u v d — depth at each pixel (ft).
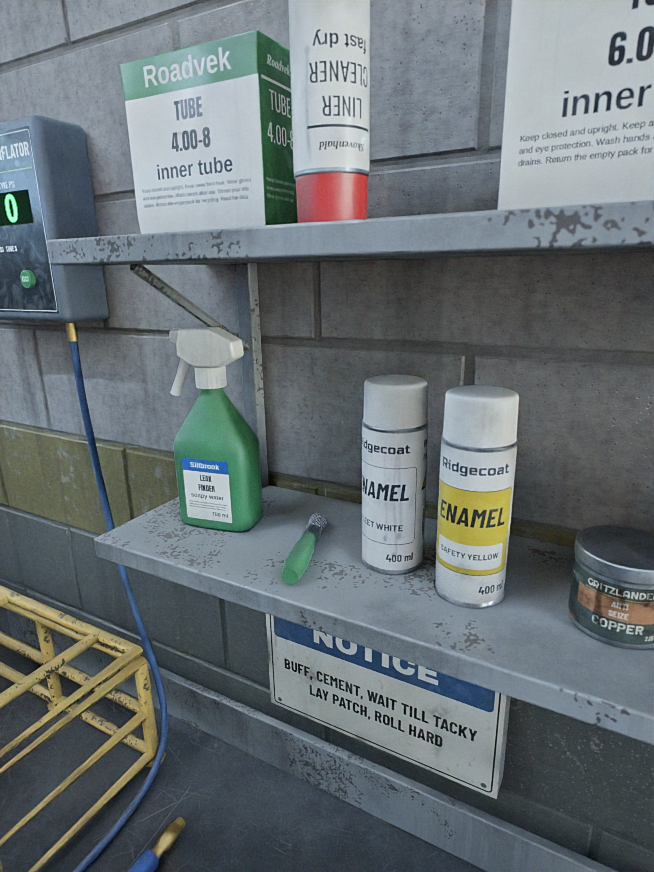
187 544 2.119
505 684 1.439
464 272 1.976
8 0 2.689
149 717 3.036
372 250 1.301
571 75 1.249
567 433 1.952
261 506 2.278
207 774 3.043
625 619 1.470
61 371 3.259
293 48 1.453
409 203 2.005
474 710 2.307
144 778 3.027
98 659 3.699
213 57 1.680
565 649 1.500
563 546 2.047
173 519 2.335
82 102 2.628
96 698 2.704
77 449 3.388
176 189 1.870
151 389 2.926
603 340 1.817
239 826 2.755
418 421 1.745
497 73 1.763
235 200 1.780
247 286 2.366
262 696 3.151
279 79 1.719
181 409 2.857
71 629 3.147
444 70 1.836
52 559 3.875
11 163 2.572
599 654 1.478
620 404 1.844
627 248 1.168
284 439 2.579
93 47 2.509
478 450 1.537
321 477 2.531
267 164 1.719
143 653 3.623
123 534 2.210
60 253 1.832
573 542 2.045
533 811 2.453
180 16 2.270
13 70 2.811
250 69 1.636
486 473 1.552
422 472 1.811
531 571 1.885
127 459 3.196
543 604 1.700
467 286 1.983
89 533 3.584
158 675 3.224
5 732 3.350
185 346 2.075
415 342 2.148
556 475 2.011
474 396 1.535
